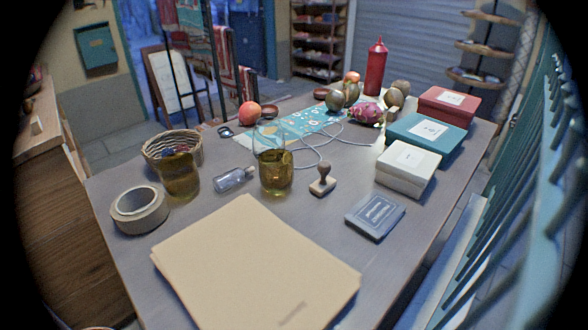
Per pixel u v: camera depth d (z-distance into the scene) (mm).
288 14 3457
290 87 3566
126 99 2448
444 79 2896
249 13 3533
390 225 474
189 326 337
